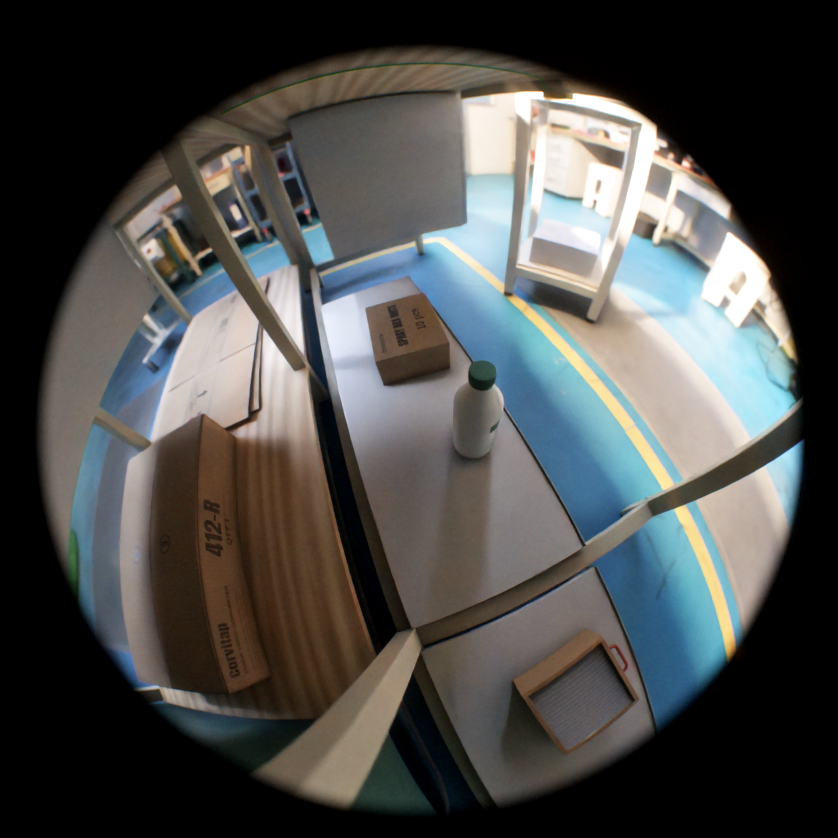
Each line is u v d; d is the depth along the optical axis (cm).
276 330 52.4
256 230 181.0
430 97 36.8
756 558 33.2
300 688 29.5
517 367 77.0
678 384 66.3
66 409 12.6
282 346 56.5
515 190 58.8
